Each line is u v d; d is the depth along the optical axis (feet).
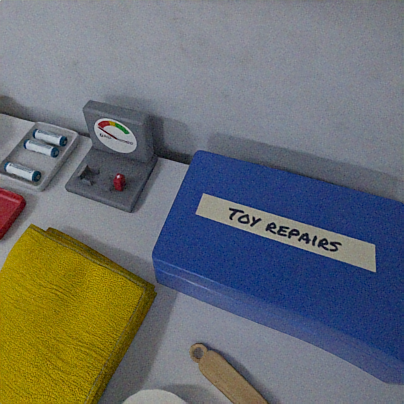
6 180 1.359
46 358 0.849
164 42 1.025
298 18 0.798
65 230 1.194
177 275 0.899
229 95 1.070
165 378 0.866
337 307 0.752
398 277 0.783
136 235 1.149
